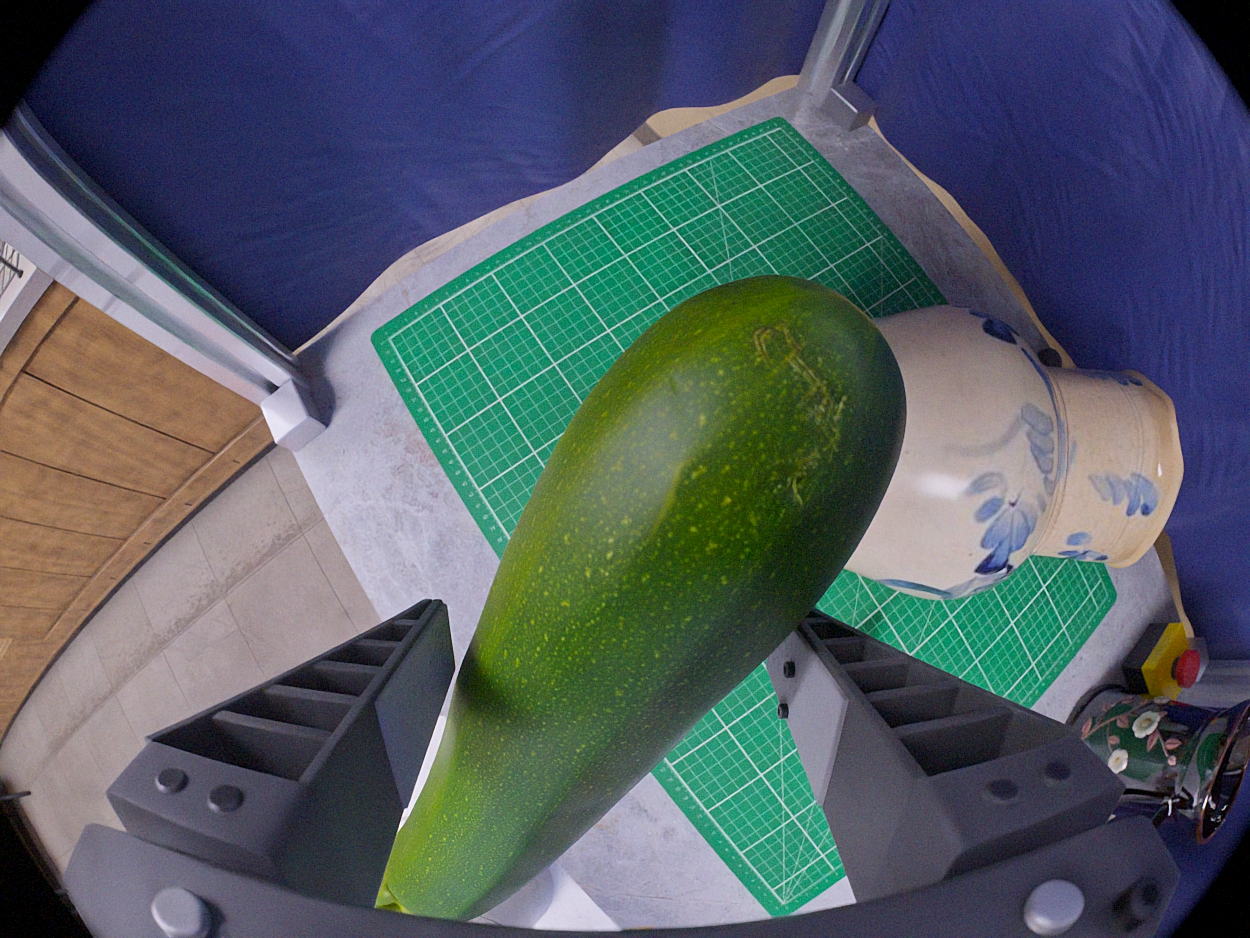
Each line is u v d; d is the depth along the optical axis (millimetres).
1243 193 188
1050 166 377
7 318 393
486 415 448
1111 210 341
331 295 433
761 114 519
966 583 292
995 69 349
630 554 78
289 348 446
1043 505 263
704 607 78
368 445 442
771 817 399
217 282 325
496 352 457
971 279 494
